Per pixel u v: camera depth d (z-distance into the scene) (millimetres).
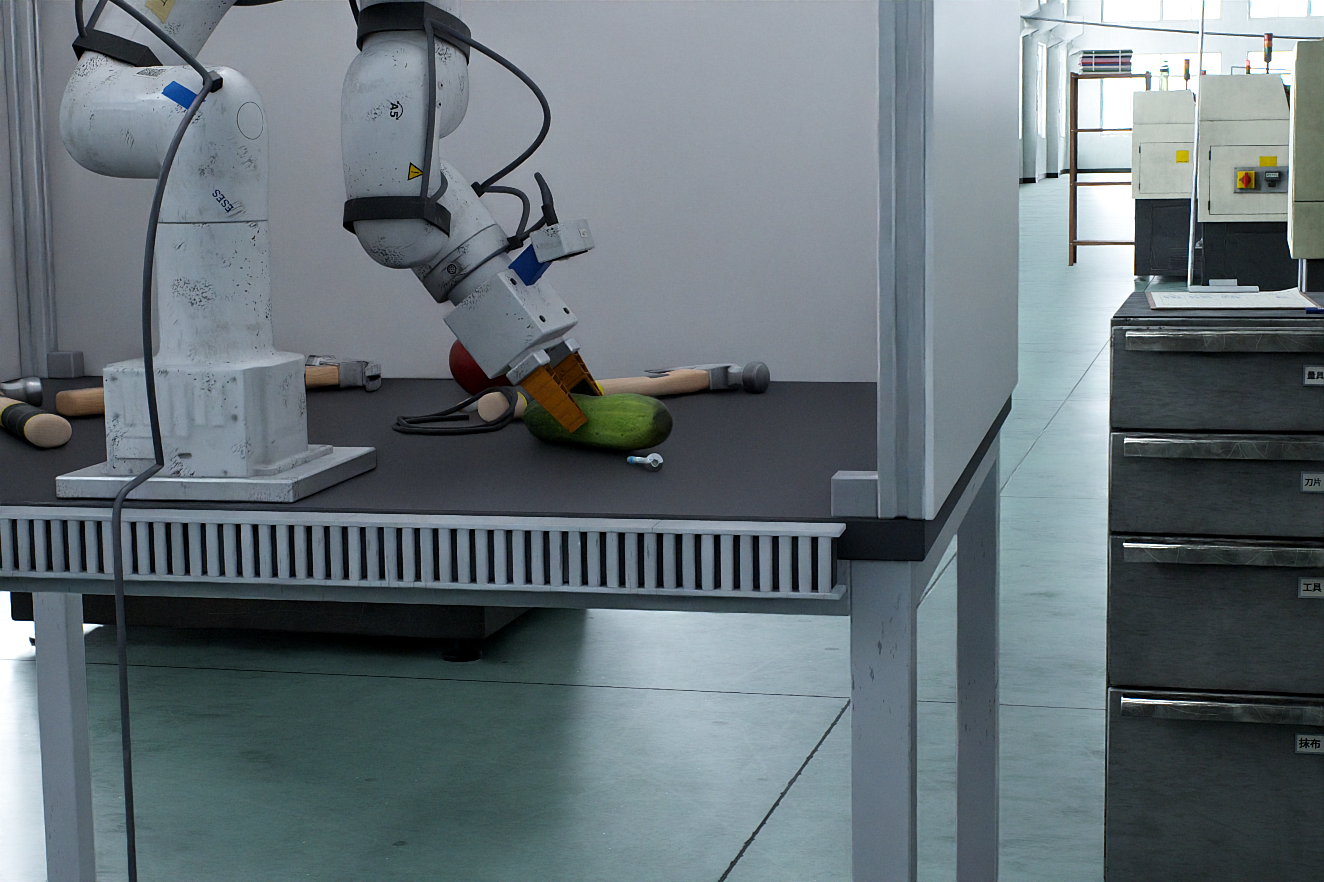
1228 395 3018
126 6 1599
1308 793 3060
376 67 1759
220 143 1611
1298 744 3054
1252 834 3086
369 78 1759
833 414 2042
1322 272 8861
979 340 1808
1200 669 3074
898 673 1502
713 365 2253
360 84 1763
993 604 2259
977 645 2268
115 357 2475
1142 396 3046
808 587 1466
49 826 2511
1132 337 3005
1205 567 3055
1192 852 3109
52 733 2496
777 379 2325
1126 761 3115
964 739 2283
